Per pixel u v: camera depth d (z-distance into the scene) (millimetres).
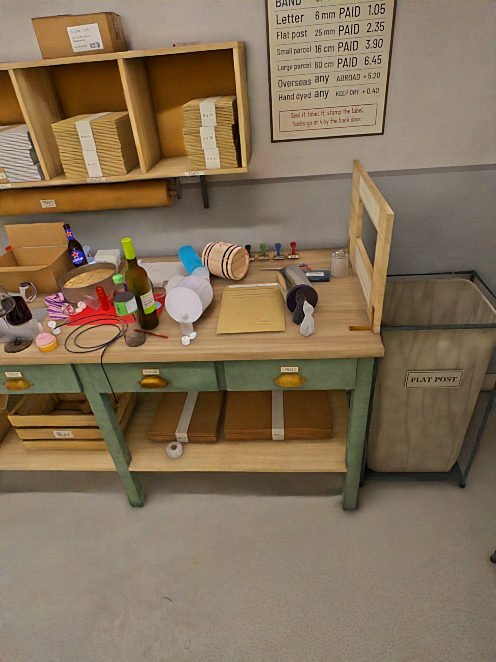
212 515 1823
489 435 2061
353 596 1515
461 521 1713
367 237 1859
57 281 1713
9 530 1840
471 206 1752
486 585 1510
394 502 1806
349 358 1300
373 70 1492
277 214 1826
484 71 1479
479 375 1520
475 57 1457
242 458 1720
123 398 1886
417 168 1679
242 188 1771
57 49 1333
